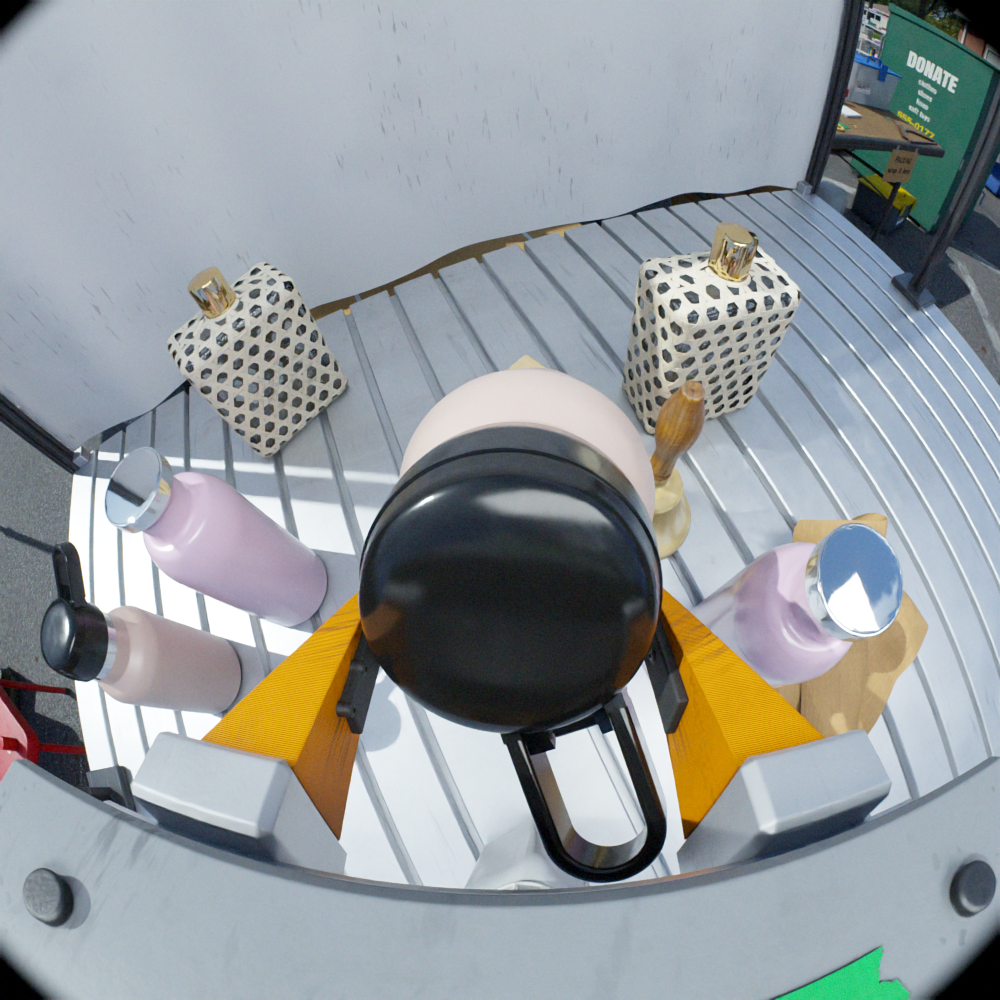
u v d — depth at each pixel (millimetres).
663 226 518
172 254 358
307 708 61
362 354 486
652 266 284
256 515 276
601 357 433
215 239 371
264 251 421
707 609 248
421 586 65
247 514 262
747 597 192
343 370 463
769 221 517
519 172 452
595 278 482
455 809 290
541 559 62
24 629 1286
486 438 73
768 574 186
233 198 353
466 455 69
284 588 305
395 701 324
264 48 233
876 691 265
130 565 398
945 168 1300
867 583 139
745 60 350
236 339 318
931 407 370
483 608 65
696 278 274
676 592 335
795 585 171
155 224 322
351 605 88
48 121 174
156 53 190
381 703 324
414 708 330
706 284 271
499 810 283
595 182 481
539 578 63
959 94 871
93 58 154
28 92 137
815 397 391
